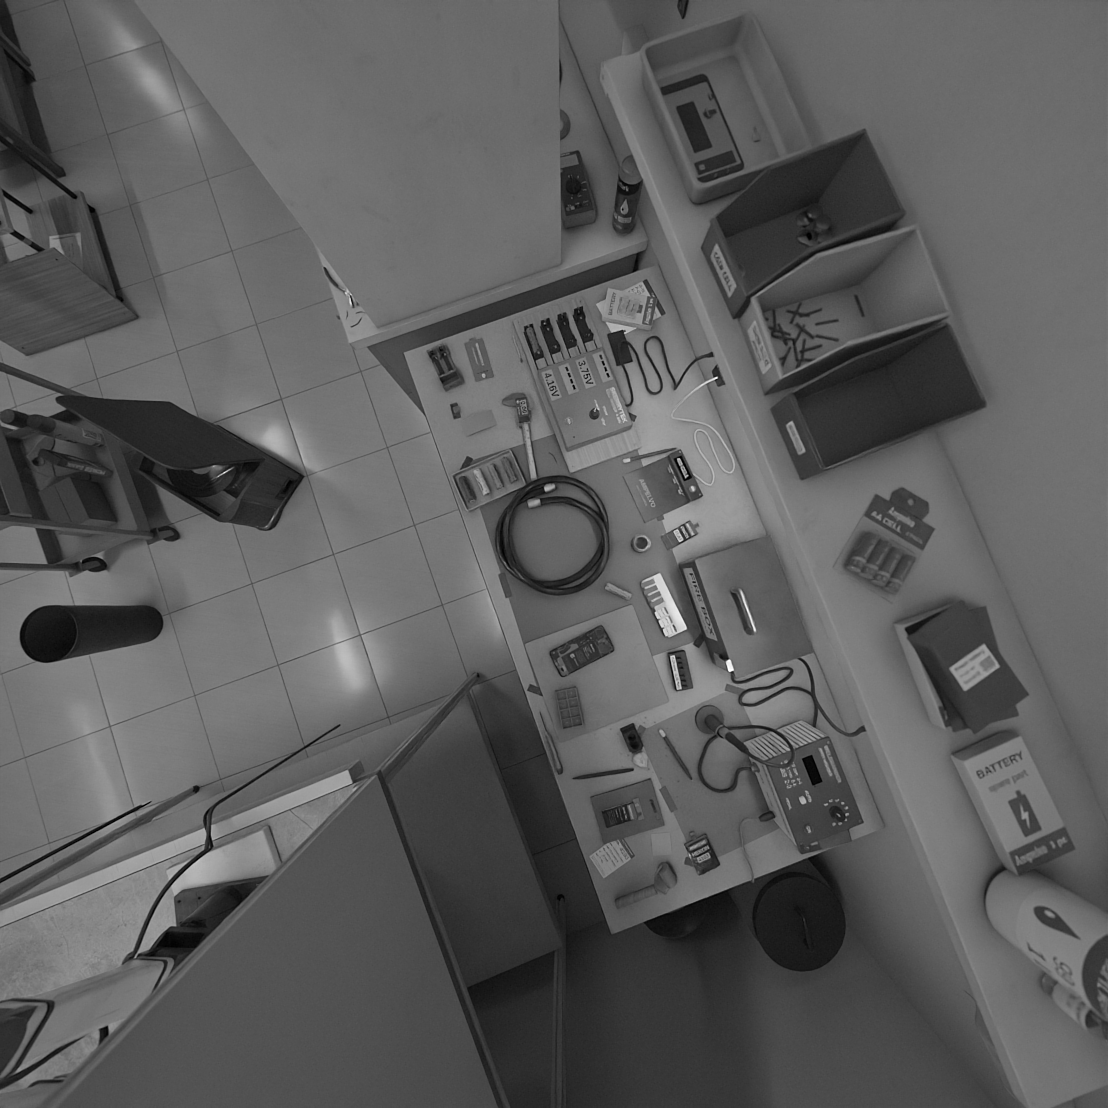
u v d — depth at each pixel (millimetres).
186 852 711
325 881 530
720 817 816
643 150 456
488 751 1362
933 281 372
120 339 1680
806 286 415
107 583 1617
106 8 1773
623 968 1336
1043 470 364
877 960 1094
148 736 1580
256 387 1669
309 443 1655
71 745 1577
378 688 1596
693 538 852
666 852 811
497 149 617
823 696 832
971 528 431
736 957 1243
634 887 807
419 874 754
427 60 493
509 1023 1294
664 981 1250
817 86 434
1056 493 361
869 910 1032
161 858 713
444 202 666
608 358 875
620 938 1446
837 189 422
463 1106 611
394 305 833
